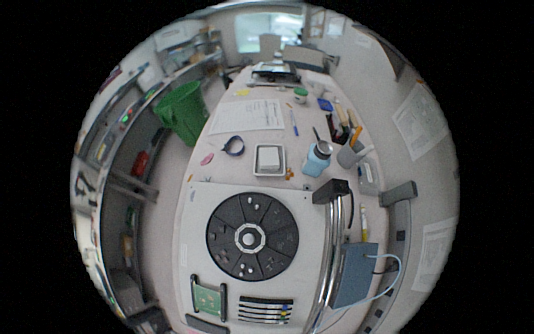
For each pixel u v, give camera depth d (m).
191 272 0.239
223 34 1.049
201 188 0.307
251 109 0.420
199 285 0.228
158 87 0.696
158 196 1.255
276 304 0.204
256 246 0.251
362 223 0.280
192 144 1.385
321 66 0.585
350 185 0.323
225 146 0.339
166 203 1.227
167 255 1.034
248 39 1.398
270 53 1.763
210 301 0.200
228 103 0.439
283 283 0.235
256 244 0.252
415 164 0.163
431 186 0.094
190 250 0.258
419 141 0.122
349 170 0.338
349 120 0.333
